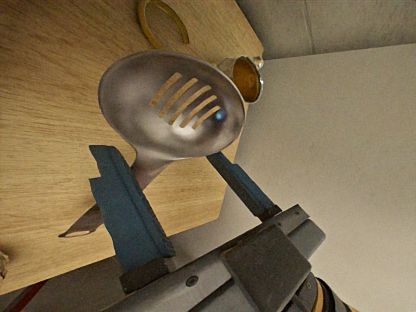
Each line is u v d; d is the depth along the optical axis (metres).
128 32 0.156
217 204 0.458
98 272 0.996
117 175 0.077
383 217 0.289
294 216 0.105
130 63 0.060
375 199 0.290
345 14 0.207
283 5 0.216
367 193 0.295
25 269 0.188
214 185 0.399
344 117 0.289
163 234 0.078
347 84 0.276
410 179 0.256
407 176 0.257
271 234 0.063
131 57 0.055
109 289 1.137
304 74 0.312
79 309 1.026
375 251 0.309
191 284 0.053
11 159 0.140
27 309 0.789
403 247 0.281
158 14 0.166
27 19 0.115
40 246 0.188
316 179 0.344
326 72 0.290
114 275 1.107
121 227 0.062
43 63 0.129
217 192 0.426
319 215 0.358
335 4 0.198
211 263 0.061
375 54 0.247
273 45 0.298
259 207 0.110
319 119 0.314
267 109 0.375
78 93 0.151
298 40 0.271
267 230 0.064
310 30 0.245
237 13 0.228
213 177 0.379
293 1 0.208
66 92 0.145
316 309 0.061
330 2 0.197
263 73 0.361
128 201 0.071
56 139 0.155
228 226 0.564
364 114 0.272
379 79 0.251
